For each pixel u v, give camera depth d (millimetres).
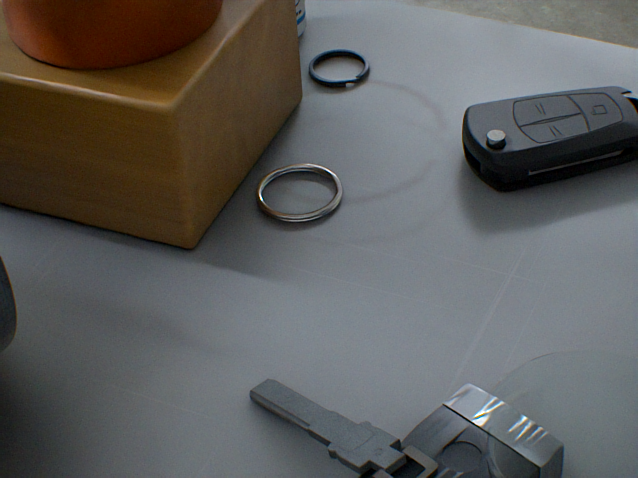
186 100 468
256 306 477
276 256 496
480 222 503
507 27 600
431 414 416
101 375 456
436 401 439
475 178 522
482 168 519
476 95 563
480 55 585
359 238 500
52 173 503
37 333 473
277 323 470
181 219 490
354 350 458
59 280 493
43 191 511
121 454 429
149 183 485
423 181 523
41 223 518
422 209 511
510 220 503
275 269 490
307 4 624
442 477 396
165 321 474
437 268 486
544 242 493
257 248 500
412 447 401
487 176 518
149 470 424
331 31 606
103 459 428
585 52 583
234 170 517
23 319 478
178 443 432
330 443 410
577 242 492
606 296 470
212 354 460
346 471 419
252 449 428
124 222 503
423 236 499
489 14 1983
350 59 588
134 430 437
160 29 476
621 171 521
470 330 462
